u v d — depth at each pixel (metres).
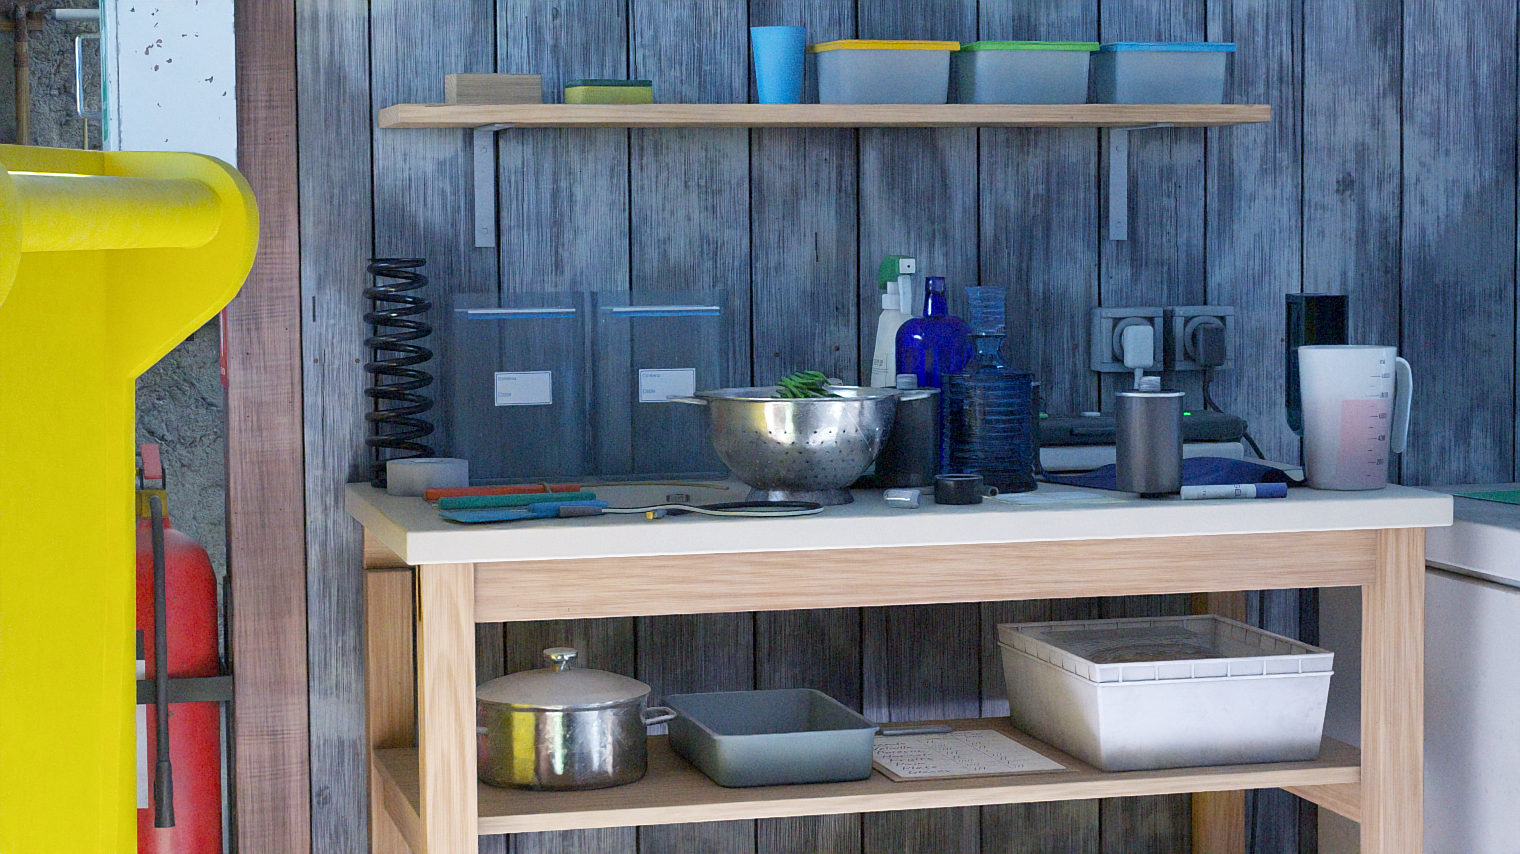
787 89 3.674
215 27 3.490
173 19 3.477
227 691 3.609
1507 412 4.048
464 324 3.687
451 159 3.669
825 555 3.243
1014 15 3.838
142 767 3.603
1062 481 3.566
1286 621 3.987
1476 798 3.490
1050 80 3.805
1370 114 3.970
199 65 3.488
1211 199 3.921
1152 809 3.959
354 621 3.677
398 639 3.634
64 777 2.982
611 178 3.721
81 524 3.021
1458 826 3.536
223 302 3.102
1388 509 3.356
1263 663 3.462
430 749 3.134
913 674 3.862
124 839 3.115
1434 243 4.004
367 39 3.634
